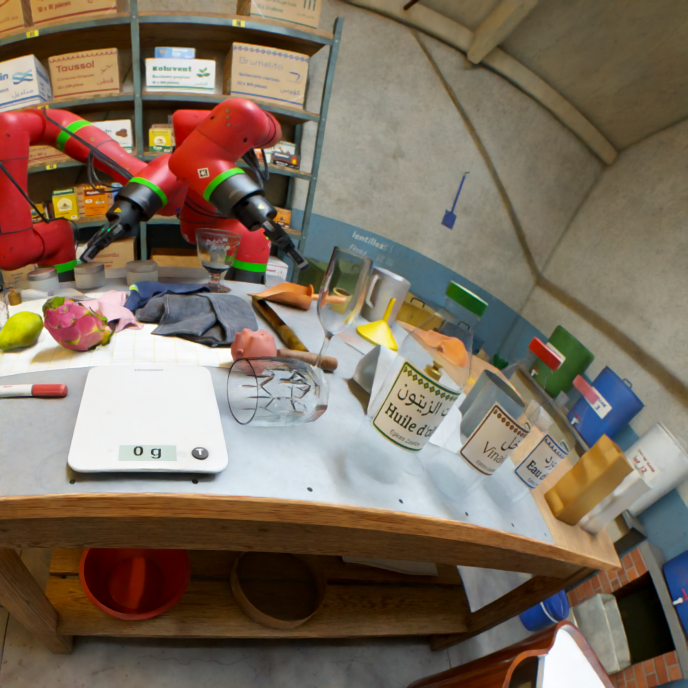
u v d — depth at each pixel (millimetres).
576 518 289
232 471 341
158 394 375
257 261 733
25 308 583
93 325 412
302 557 970
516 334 1053
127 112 558
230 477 337
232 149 234
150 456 328
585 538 300
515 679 588
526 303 796
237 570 982
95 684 1084
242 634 903
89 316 403
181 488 333
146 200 406
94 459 330
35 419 392
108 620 935
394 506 320
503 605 695
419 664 1040
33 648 1140
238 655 1102
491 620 747
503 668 404
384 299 488
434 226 743
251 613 894
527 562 419
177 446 334
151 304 480
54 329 400
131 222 453
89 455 333
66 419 388
